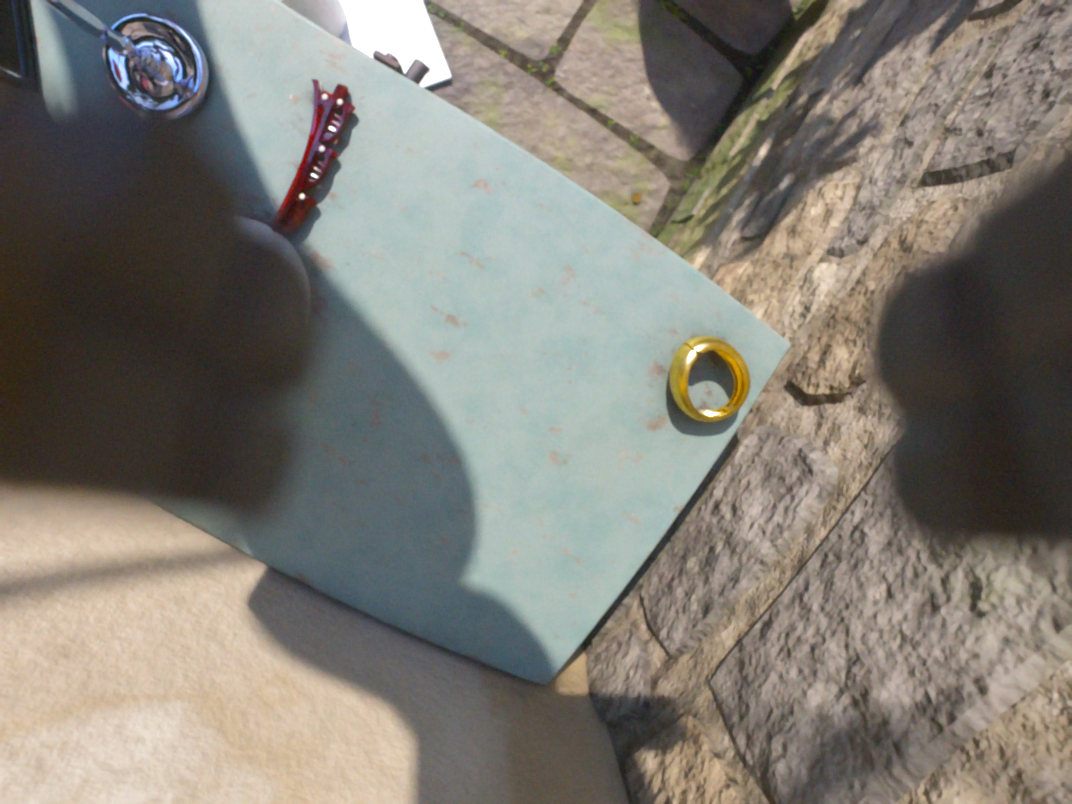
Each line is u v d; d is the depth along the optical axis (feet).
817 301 1.712
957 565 0.852
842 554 1.111
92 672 0.803
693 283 1.255
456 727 1.218
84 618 0.874
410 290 1.168
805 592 1.151
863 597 0.996
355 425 1.230
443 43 3.576
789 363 1.748
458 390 1.244
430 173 1.106
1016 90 1.284
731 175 3.239
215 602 1.113
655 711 1.406
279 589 1.299
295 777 0.854
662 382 1.310
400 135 1.073
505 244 1.171
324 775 0.891
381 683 1.216
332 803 0.850
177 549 1.177
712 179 3.612
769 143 2.957
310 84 1.012
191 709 0.850
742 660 1.206
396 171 1.094
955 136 1.413
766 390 1.773
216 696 0.903
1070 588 0.699
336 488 1.264
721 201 3.159
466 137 1.095
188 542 1.224
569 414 1.298
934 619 0.841
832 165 2.085
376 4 3.386
